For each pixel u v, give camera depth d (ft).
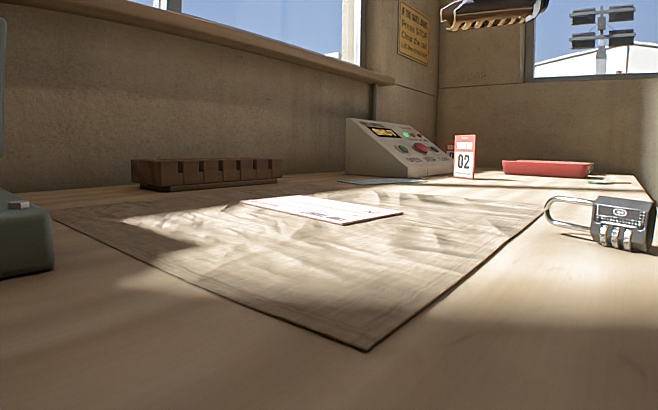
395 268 0.596
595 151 3.741
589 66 24.973
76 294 0.460
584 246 0.771
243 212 1.091
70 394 0.265
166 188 1.554
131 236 0.770
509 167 3.079
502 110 4.252
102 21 1.643
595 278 0.571
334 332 0.385
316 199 1.318
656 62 22.781
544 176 2.948
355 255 0.674
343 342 0.377
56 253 0.631
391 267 0.601
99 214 1.000
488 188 1.950
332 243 0.756
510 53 4.146
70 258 0.608
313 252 0.689
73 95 1.579
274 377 0.314
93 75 1.641
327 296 0.480
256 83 2.429
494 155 4.345
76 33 1.556
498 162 4.325
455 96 4.556
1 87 0.737
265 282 0.532
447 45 4.560
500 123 4.277
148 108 1.876
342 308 0.444
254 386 0.300
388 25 3.657
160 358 0.331
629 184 2.400
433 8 4.435
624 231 0.720
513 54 4.128
